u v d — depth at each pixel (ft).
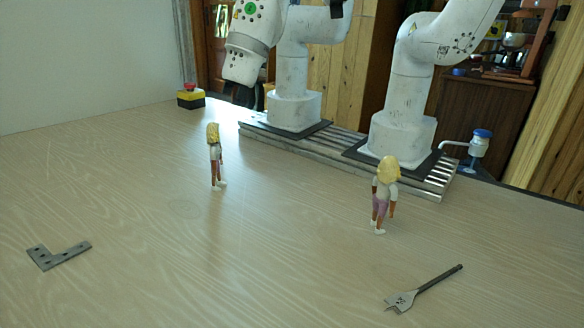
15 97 2.514
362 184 2.117
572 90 2.454
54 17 2.561
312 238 1.595
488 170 5.627
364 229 1.683
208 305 1.212
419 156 2.093
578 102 2.459
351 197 1.963
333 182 2.121
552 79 3.866
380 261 1.473
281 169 2.251
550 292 1.358
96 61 2.913
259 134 2.694
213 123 1.775
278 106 2.494
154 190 1.920
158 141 2.583
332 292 1.298
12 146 2.362
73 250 1.417
